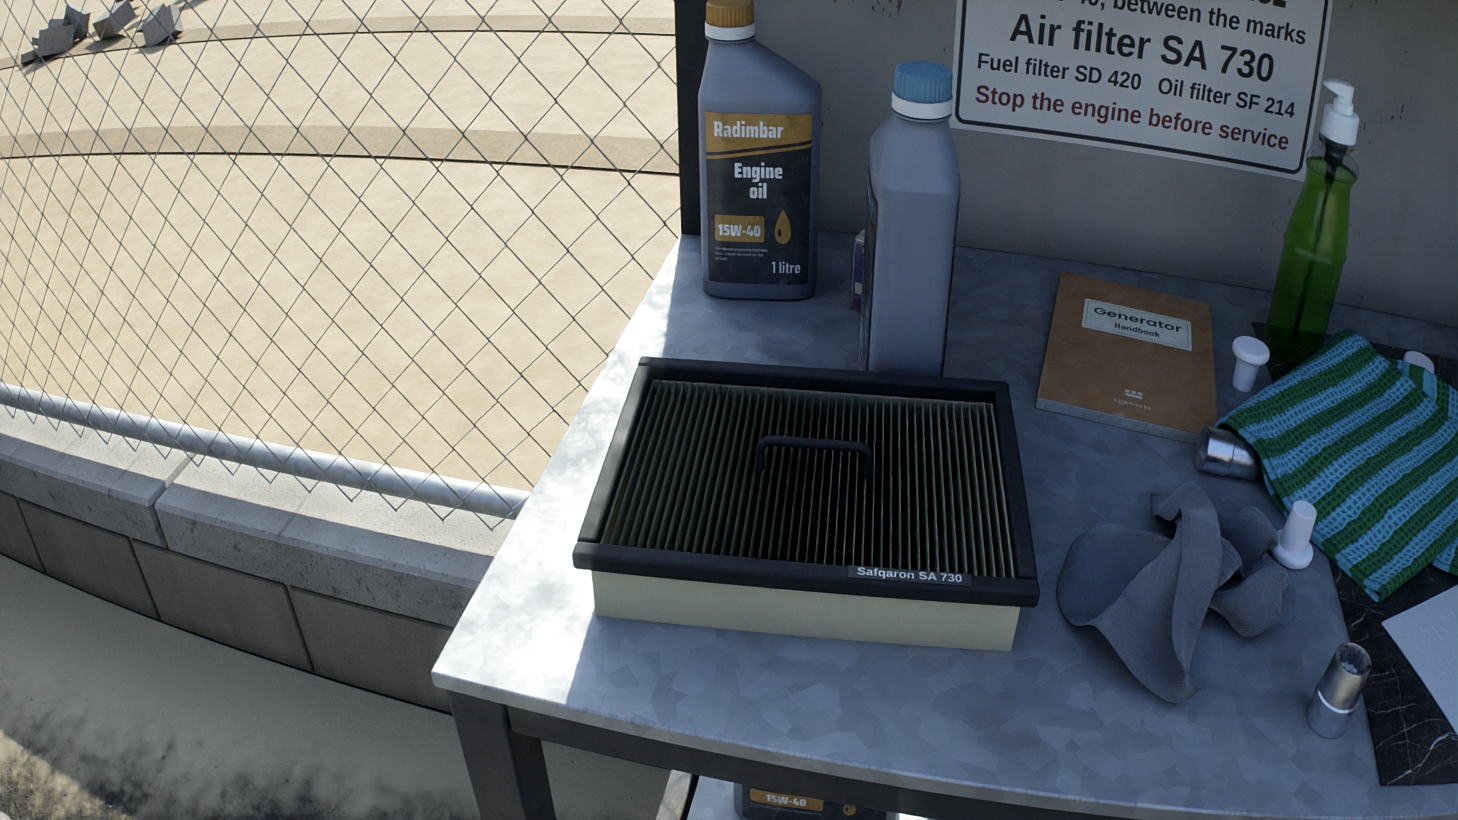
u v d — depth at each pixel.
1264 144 0.857
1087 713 0.542
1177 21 0.828
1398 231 0.853
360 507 1.590
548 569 0.643
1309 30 0.792
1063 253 0.967
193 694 1.648
